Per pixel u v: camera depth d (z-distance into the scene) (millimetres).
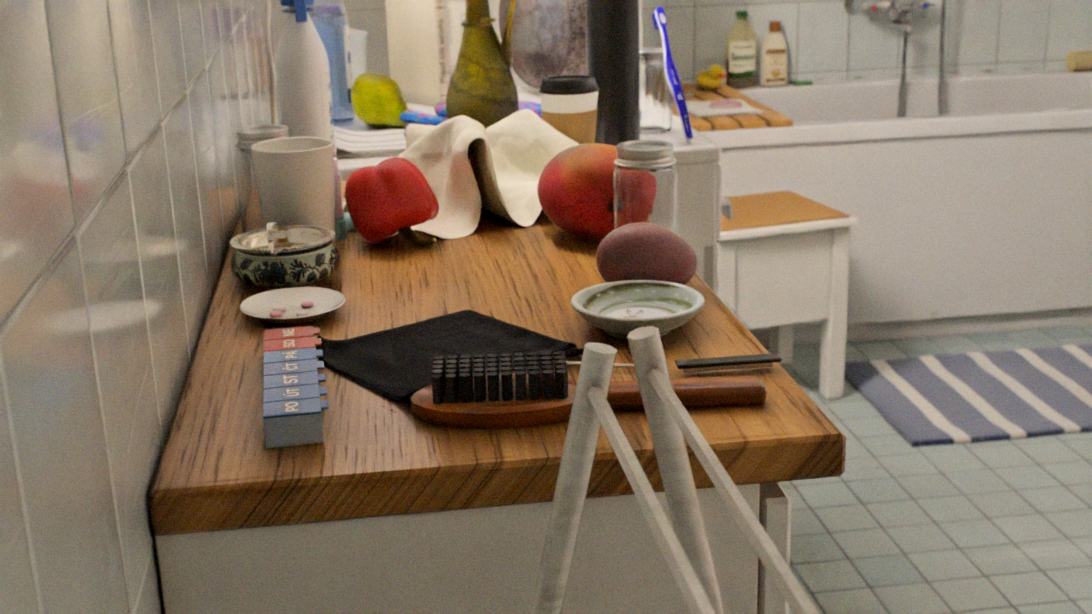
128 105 781
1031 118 3334
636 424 815
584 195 1186
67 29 631
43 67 577
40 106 567
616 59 1618
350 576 780
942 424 2943
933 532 2481
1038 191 3408
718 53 3881
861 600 2257
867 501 2611
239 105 1500
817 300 3029
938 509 2569
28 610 493
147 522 748
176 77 996
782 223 2934
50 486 539
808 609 441
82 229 635
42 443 531
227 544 763
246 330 1012
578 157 1202
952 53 3977
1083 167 3405
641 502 526
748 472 790
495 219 1323
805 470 794
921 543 2441
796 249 2975
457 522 779
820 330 3470
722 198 1736
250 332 1007
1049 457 2780
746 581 817
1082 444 2838
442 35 1958
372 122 1814
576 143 1465
